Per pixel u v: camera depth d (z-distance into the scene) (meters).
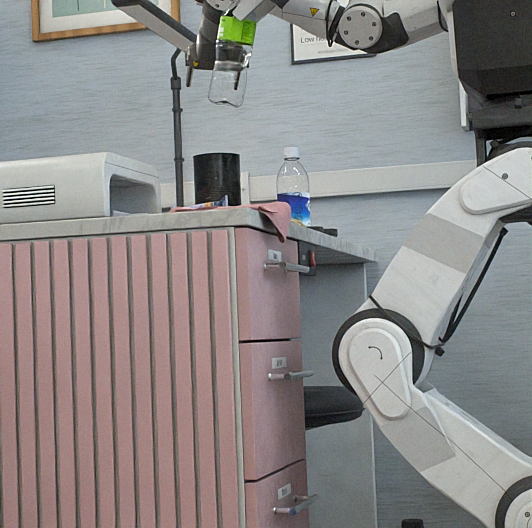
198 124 2.955
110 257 1.794
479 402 2.736
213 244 1.743
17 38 3.101
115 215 1.855
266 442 1.783
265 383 1.796
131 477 1.759
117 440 1.769
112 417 1.774
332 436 2.769
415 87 2.813
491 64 1.787
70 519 1.782
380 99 2.835
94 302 1.789
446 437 1.818
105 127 3.022
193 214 1.757
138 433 1.760
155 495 1.751
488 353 2.737
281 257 1.932
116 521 1.766
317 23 2.181
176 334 1.752
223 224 1.744
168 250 1.770
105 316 1.783
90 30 3.023
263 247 1.828
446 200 1.814
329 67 2.872
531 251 2.722
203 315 1.742
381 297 1.861
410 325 1.835
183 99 2.969
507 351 2.725
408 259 1.853
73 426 1.790
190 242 1.761
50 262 1.816
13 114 3.093
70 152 3.044
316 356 2.788
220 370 1.731
